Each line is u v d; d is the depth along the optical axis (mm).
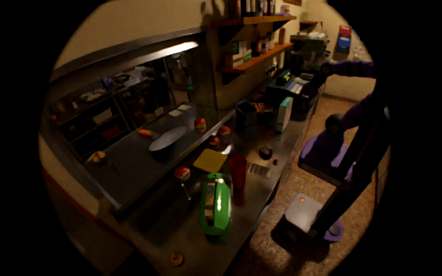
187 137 965
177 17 714
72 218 657
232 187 838
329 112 2846
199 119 1011
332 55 2810
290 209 1317
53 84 448
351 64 559
